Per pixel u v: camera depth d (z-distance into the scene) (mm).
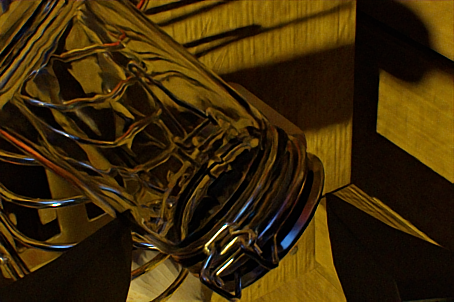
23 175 430
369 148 643
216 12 447
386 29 588
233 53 466
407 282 185
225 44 460
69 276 212
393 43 579
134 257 465
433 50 554
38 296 200
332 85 517
